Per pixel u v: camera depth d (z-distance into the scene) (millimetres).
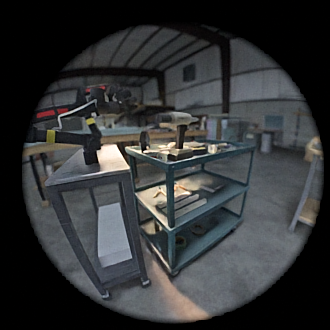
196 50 9108
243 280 811
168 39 7243
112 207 1170
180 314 635
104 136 1841
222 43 6699
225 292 749
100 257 697
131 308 661
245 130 7450
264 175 2680
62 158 4739
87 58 7691
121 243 794
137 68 11211
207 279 849
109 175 496
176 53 9142
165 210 865
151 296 747
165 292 774
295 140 5719
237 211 1582
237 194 1004
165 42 7619
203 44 8123
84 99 815
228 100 8243
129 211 574
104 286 637
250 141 5236
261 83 6514
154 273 903
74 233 494
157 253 900
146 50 8391
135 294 754
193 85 10270
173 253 742
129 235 986
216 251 1070
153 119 16195
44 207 1634
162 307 680
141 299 725
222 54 6819
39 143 1386
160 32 6310
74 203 1787
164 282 839
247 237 1188
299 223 1269
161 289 793
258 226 1313
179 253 935
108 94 578
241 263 943
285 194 1896
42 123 12134
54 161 4324
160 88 13069
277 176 2606
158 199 1000
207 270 914
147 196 1045
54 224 1344
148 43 7483
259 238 1161
